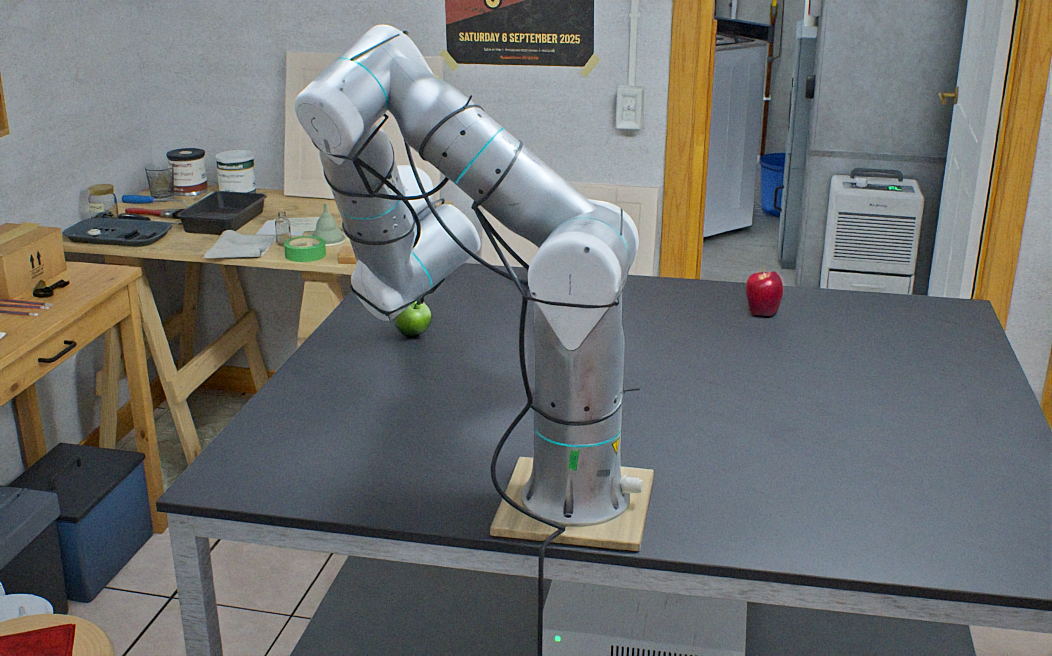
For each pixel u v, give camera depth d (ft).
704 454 6.131
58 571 8.948
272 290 12.403
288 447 6.177
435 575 8.414
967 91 12.168
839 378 7.011
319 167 11.428
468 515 5.563
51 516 8.754
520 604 8.097
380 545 5.531
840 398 6.757
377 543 5.530
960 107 12.645
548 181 5.217
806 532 5.433
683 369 7.123
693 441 6.264
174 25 11.506
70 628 6.560
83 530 9.100
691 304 8.130
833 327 7.754
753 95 17.511
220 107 11.734
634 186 11.073
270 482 5.837
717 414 6.562
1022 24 9.974
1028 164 10.225
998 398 6.760
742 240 17.992
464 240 6.270
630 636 7.255
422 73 5.273
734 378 7.006
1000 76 10.448
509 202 5.198
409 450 6.157
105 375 10.731
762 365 7.183
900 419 6.510
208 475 5.896
